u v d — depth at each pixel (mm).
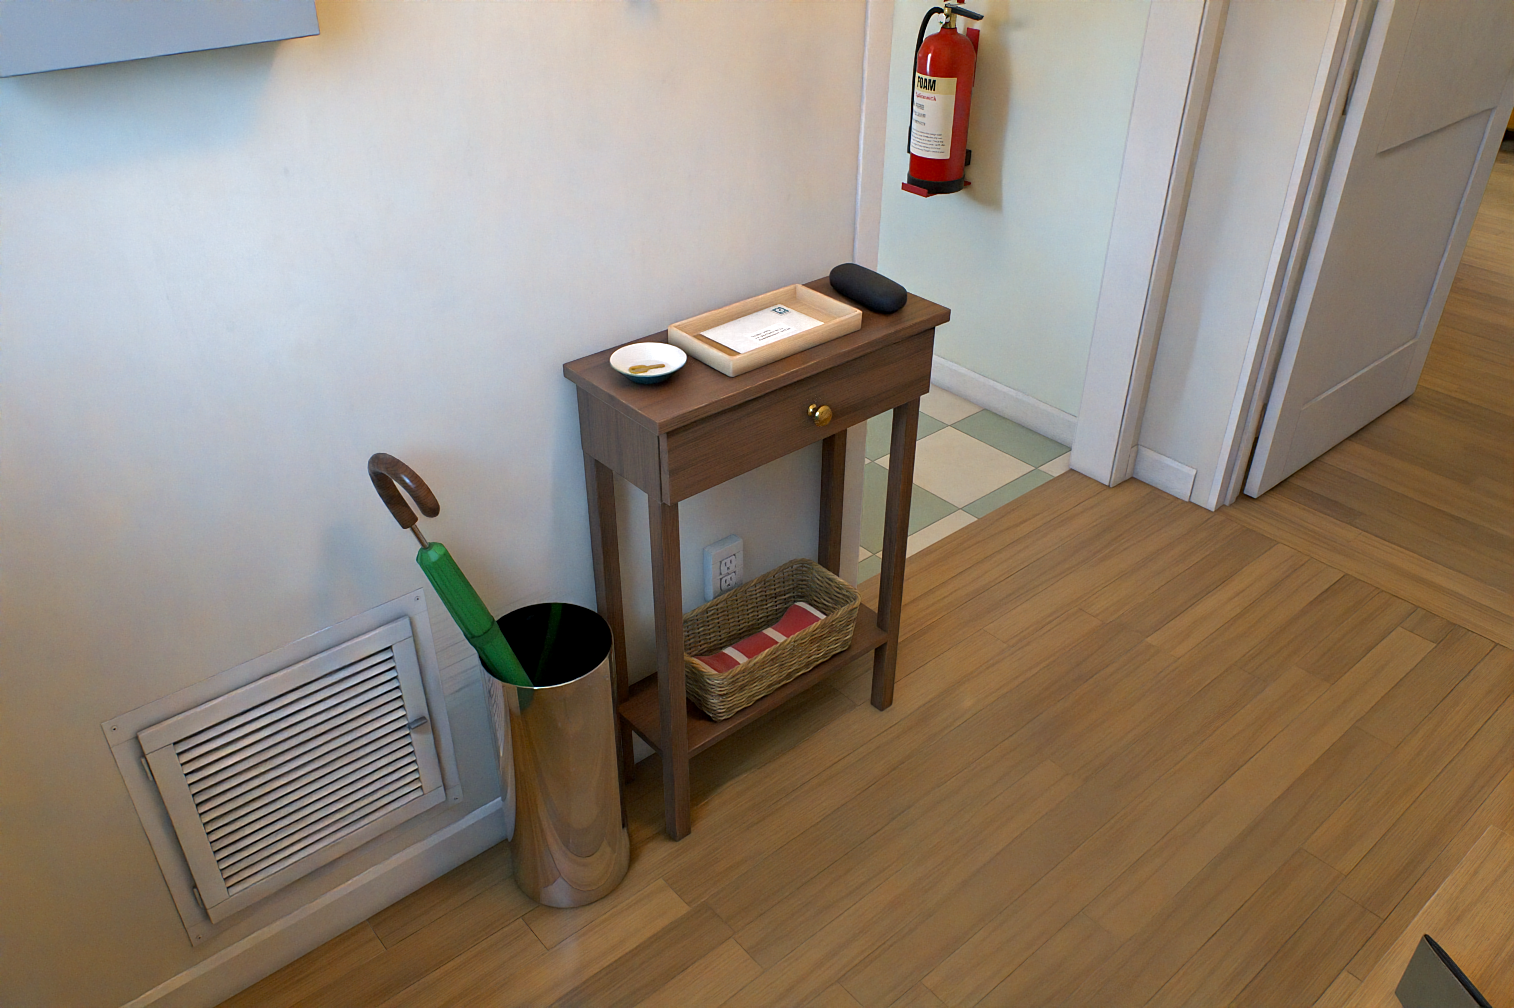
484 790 1943
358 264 1409
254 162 1279
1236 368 2715
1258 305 2618
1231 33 2446
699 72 1619
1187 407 2855
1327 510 2912
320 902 1797
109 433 1299
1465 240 3171
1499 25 2698
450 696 1804
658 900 1908
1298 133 2414
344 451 1503
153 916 1611
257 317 1354
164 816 1553
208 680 1510
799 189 1839
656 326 1763
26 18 1013
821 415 1700
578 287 1638
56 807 1446
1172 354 2834
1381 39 2343
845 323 1733
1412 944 1316
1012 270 3119
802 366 1659
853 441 2192
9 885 1448
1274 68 2404
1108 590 2627
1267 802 2093
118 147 1185
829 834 2027
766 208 1809
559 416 1713
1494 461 3120
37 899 1482
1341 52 2328
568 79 1490
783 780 2134
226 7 1113
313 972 1791
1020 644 2465
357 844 1789
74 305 1220
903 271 3432
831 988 1772
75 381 1252
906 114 3208
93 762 1454
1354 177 2519
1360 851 1998
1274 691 2343
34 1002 1543
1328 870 1964
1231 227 2601
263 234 1319
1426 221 2943
